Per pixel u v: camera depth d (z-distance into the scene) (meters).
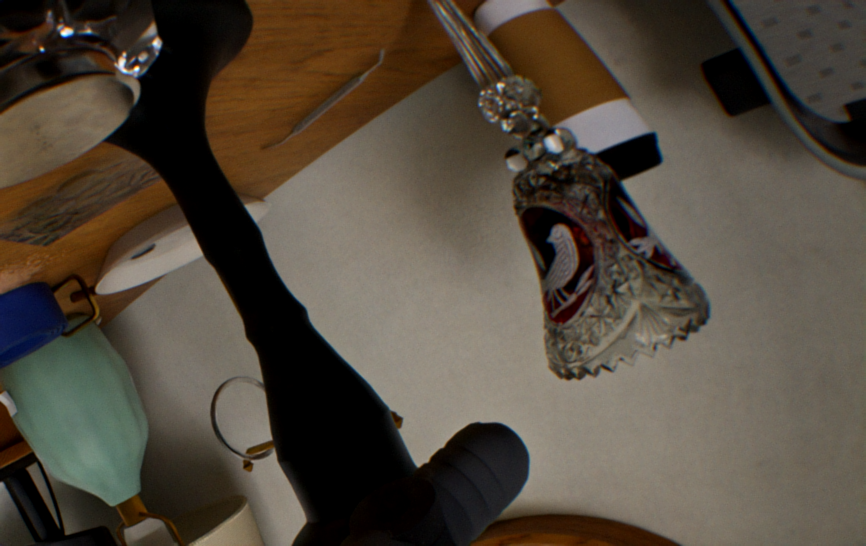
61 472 0.654
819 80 0.151
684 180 0.302
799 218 0.244
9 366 0.634
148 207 0.421
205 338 0.736
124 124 0.208
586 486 0.467
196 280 0.702
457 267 0.472
